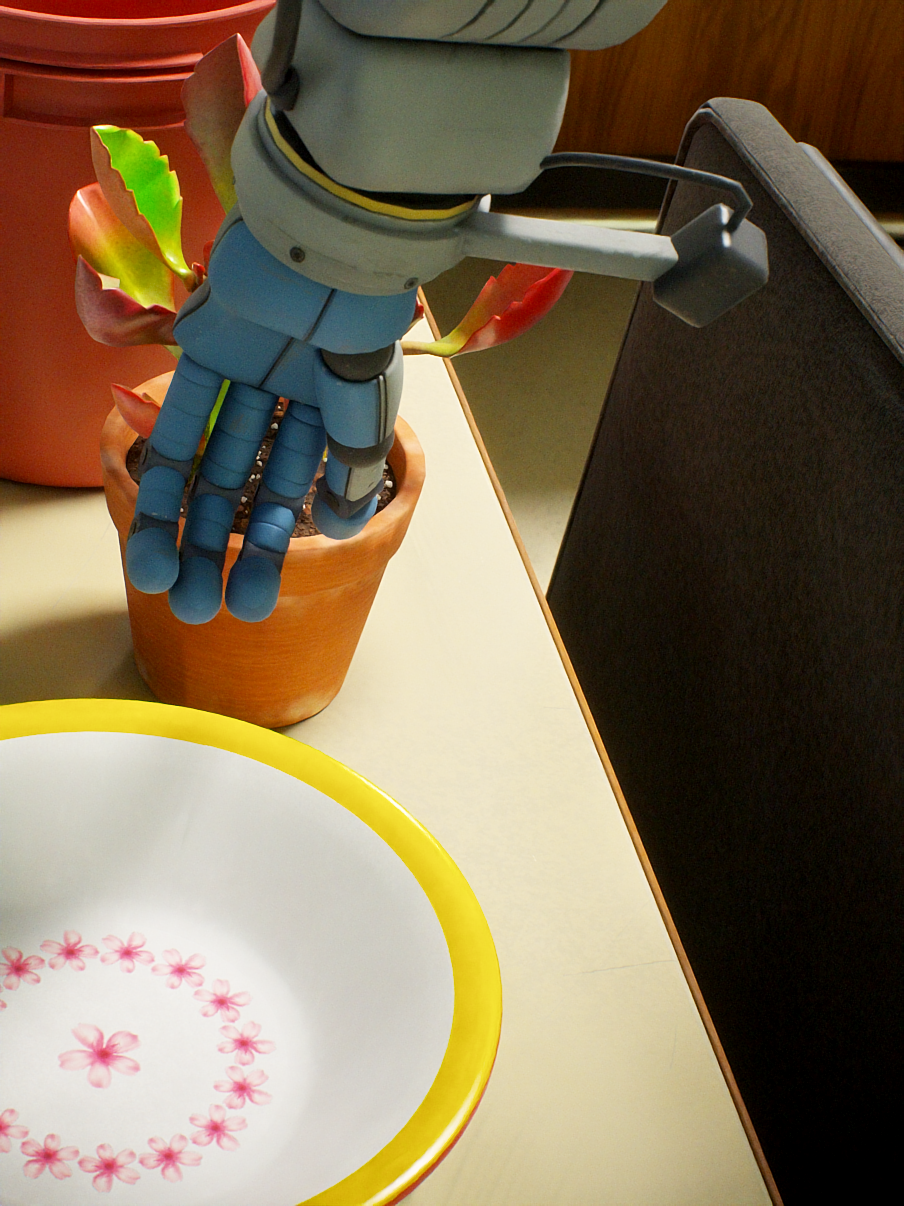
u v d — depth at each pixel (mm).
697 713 944
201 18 809
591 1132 697
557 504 2273
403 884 712
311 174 587
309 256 598
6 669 834
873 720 816
